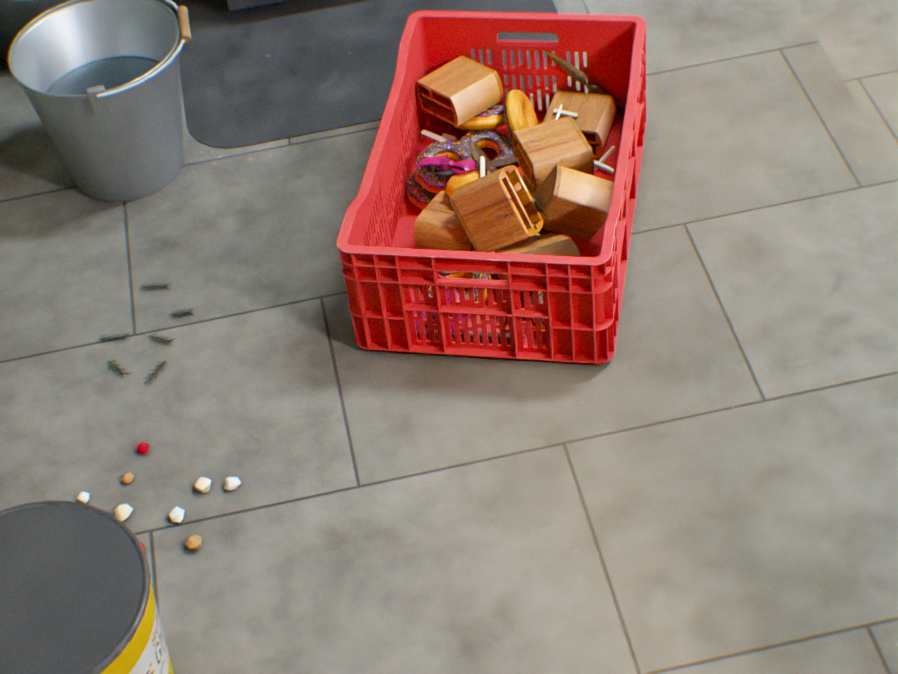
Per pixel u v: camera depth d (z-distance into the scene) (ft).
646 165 9.079
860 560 7.097
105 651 6.054
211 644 7.101
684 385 7.905
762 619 6.932
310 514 7.557
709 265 8.473
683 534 7.282
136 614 6.152
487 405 7.931
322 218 9.016
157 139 9.038
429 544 7.373
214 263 8.837
